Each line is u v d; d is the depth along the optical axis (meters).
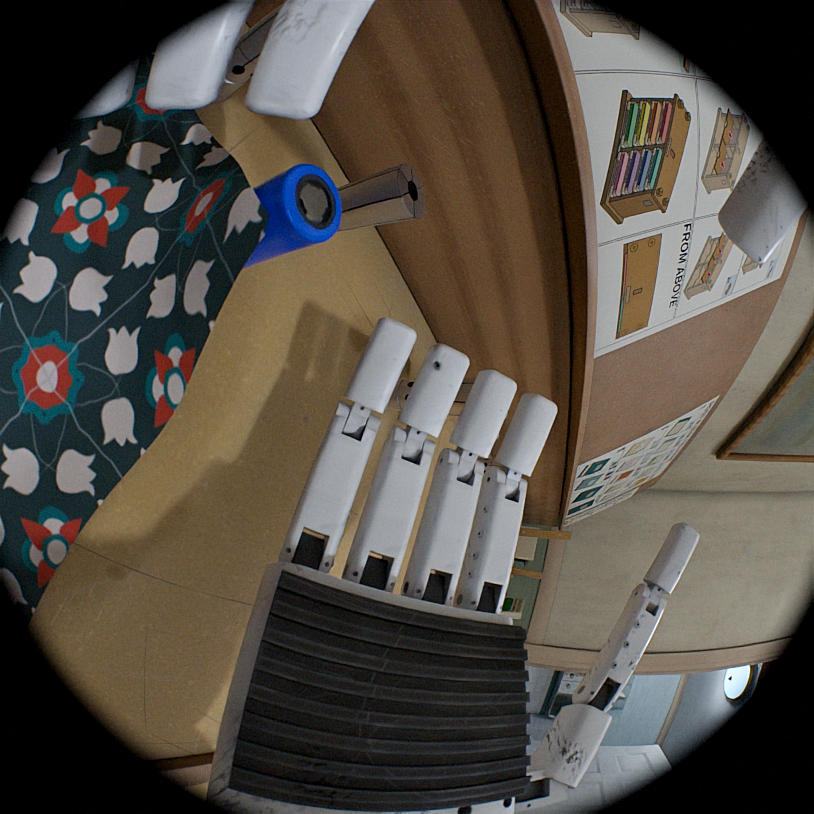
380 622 0.071
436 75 0.095
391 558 0.096
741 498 0.793
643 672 0.679
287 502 0.143
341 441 0.101
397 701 0.056
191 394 0.099
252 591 0.121
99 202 0.054
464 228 0.174
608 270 0.173
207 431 0.106
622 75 0.073
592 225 0.133
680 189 0.123
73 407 0.059
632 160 0.112
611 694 0.074
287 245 0.061
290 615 0.062
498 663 0.073
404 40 0.080
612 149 0.108
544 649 0.863
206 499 0.105
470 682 0.066
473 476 0.114
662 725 1.227
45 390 0.050
